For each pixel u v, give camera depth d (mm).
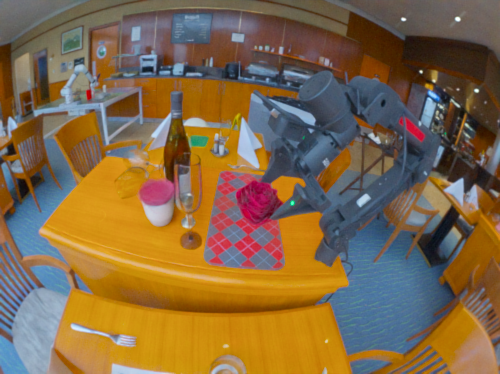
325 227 421
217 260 444
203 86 3291
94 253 389
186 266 423
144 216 518
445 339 271
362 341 935
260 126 1988
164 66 3234
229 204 615
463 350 191
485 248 731
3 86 2546
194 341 369
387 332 957
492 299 309
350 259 1554
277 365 341
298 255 487
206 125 1628
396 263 1512
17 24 1560
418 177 338
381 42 3188
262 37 3381
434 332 313
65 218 432
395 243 1744
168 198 462
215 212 576
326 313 459
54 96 3617
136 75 3297
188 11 3044
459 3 718
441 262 1426
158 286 475
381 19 2779
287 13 3101
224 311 542
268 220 342
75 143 1028
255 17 3160
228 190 672
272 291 452
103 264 425
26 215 1211
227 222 551
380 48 3268
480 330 169
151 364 296
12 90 3057
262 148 1297
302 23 3184
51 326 385
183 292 483
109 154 2452
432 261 1439
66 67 3267
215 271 428
